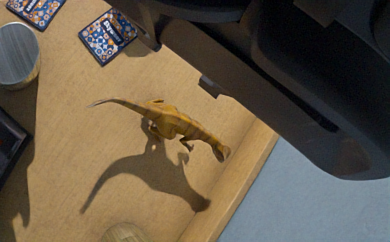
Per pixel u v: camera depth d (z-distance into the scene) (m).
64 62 0.404
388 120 0.061
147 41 0.175
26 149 0.378
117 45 0.438
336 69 0.062
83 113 0.419
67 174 0.407
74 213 0.410
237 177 0.491
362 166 0.085
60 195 0.401
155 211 0.473
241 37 0.091
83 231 0.416
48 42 0.391
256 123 0.554
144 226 0.464
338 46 0.064
